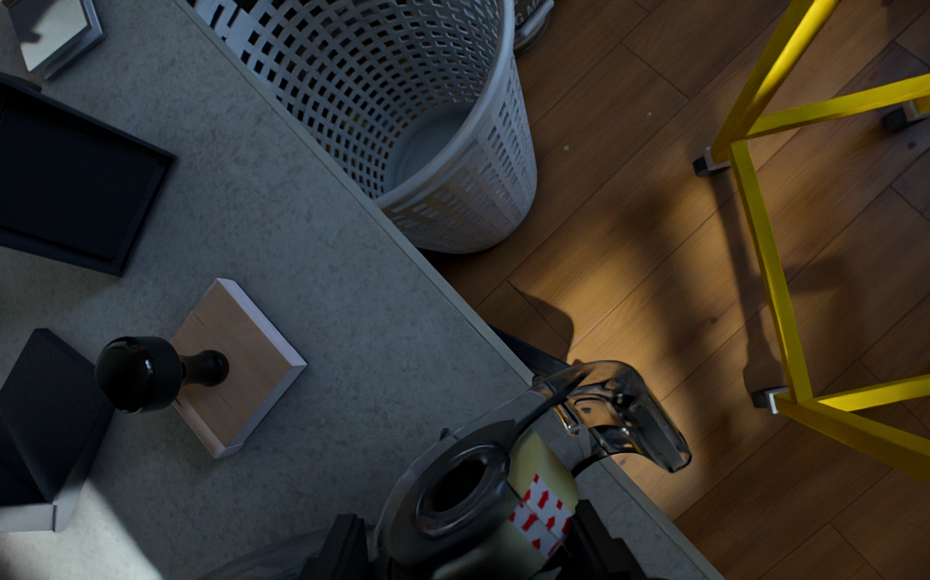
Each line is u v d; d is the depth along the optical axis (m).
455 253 1.018
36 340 0.349
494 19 0.624
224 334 0.297
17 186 0.284
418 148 1.073
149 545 0.331
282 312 0.309
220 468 0.317
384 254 0.294
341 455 0.297
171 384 0.240
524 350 0.888
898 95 0.689
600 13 0.998
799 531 0.881
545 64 1.022
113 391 0.229
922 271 0.846
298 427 0.304
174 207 0.333
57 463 0.328
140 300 0.338
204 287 0.324
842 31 0.888
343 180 0.310
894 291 0.857
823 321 0.885
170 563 0.326
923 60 0.855
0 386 0.372
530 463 0.139
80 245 0.317
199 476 0.321
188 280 0.328
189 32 0.337
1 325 0.373
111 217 0.323
